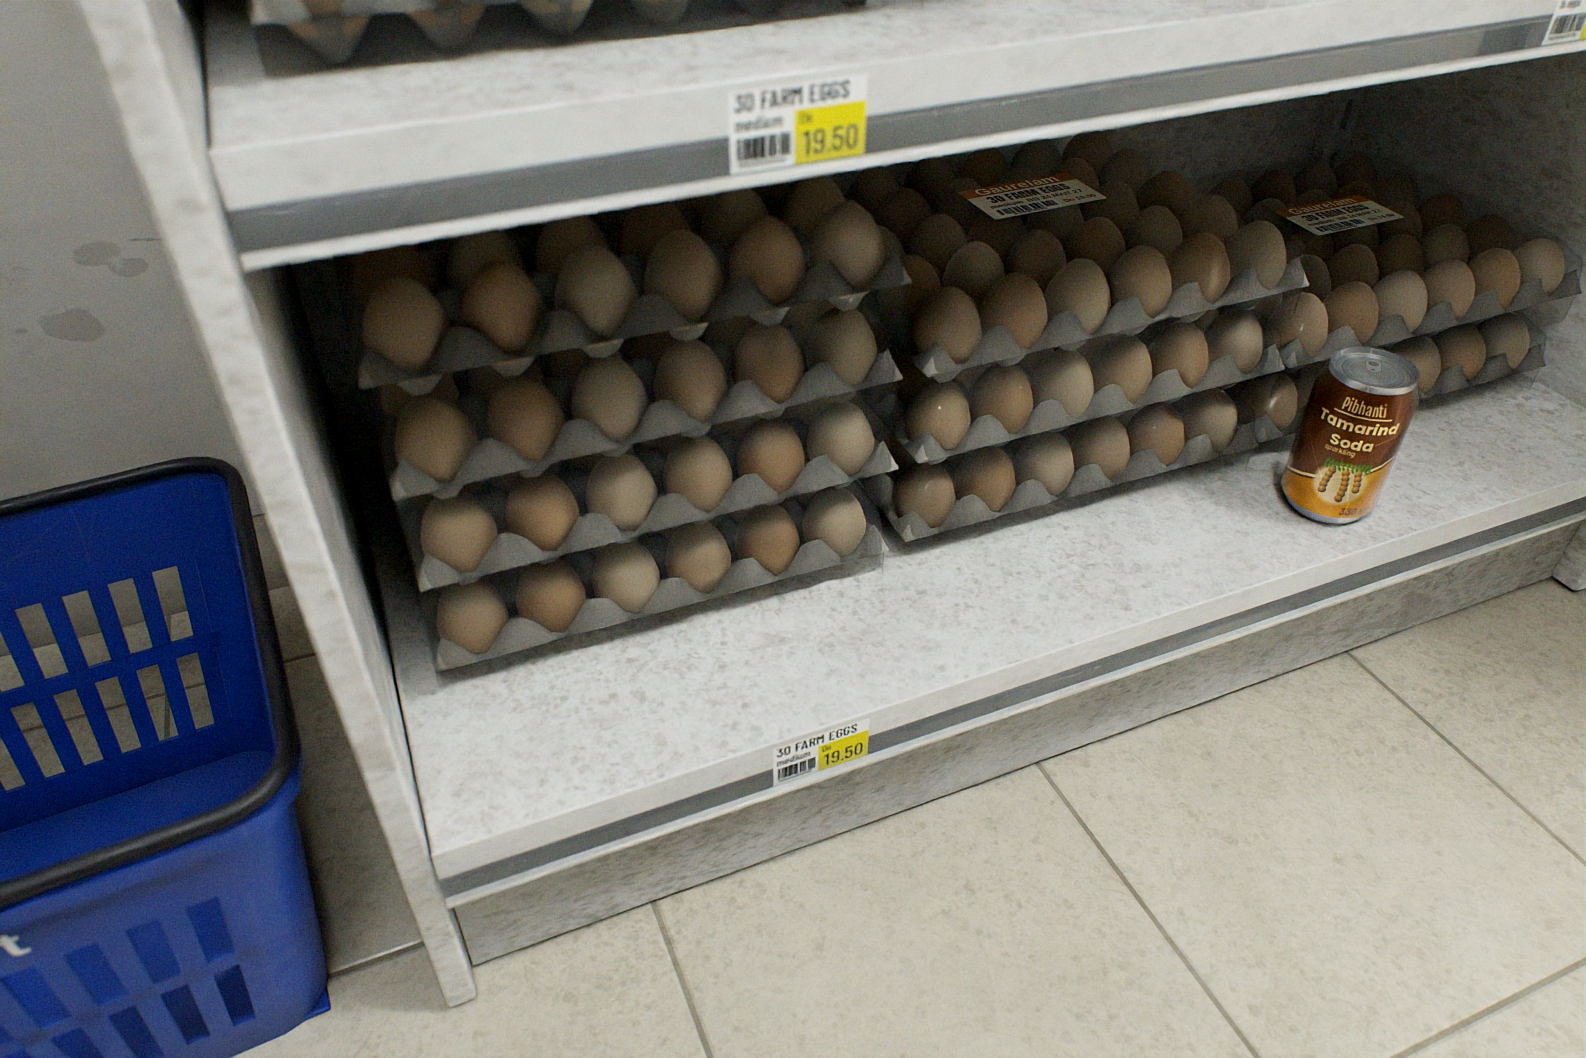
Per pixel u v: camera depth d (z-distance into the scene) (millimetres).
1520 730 864
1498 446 882
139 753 805
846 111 475
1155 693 841
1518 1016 687
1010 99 504
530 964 713
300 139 399
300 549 458
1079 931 731
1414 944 724
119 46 334
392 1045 673
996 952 720
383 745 537
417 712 667
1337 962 714
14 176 734
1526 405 928
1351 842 785
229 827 520
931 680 687
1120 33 506
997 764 811
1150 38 514
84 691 767
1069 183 795
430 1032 679
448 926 637
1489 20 590
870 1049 671
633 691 680
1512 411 921
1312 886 757
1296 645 883
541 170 439
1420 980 705
